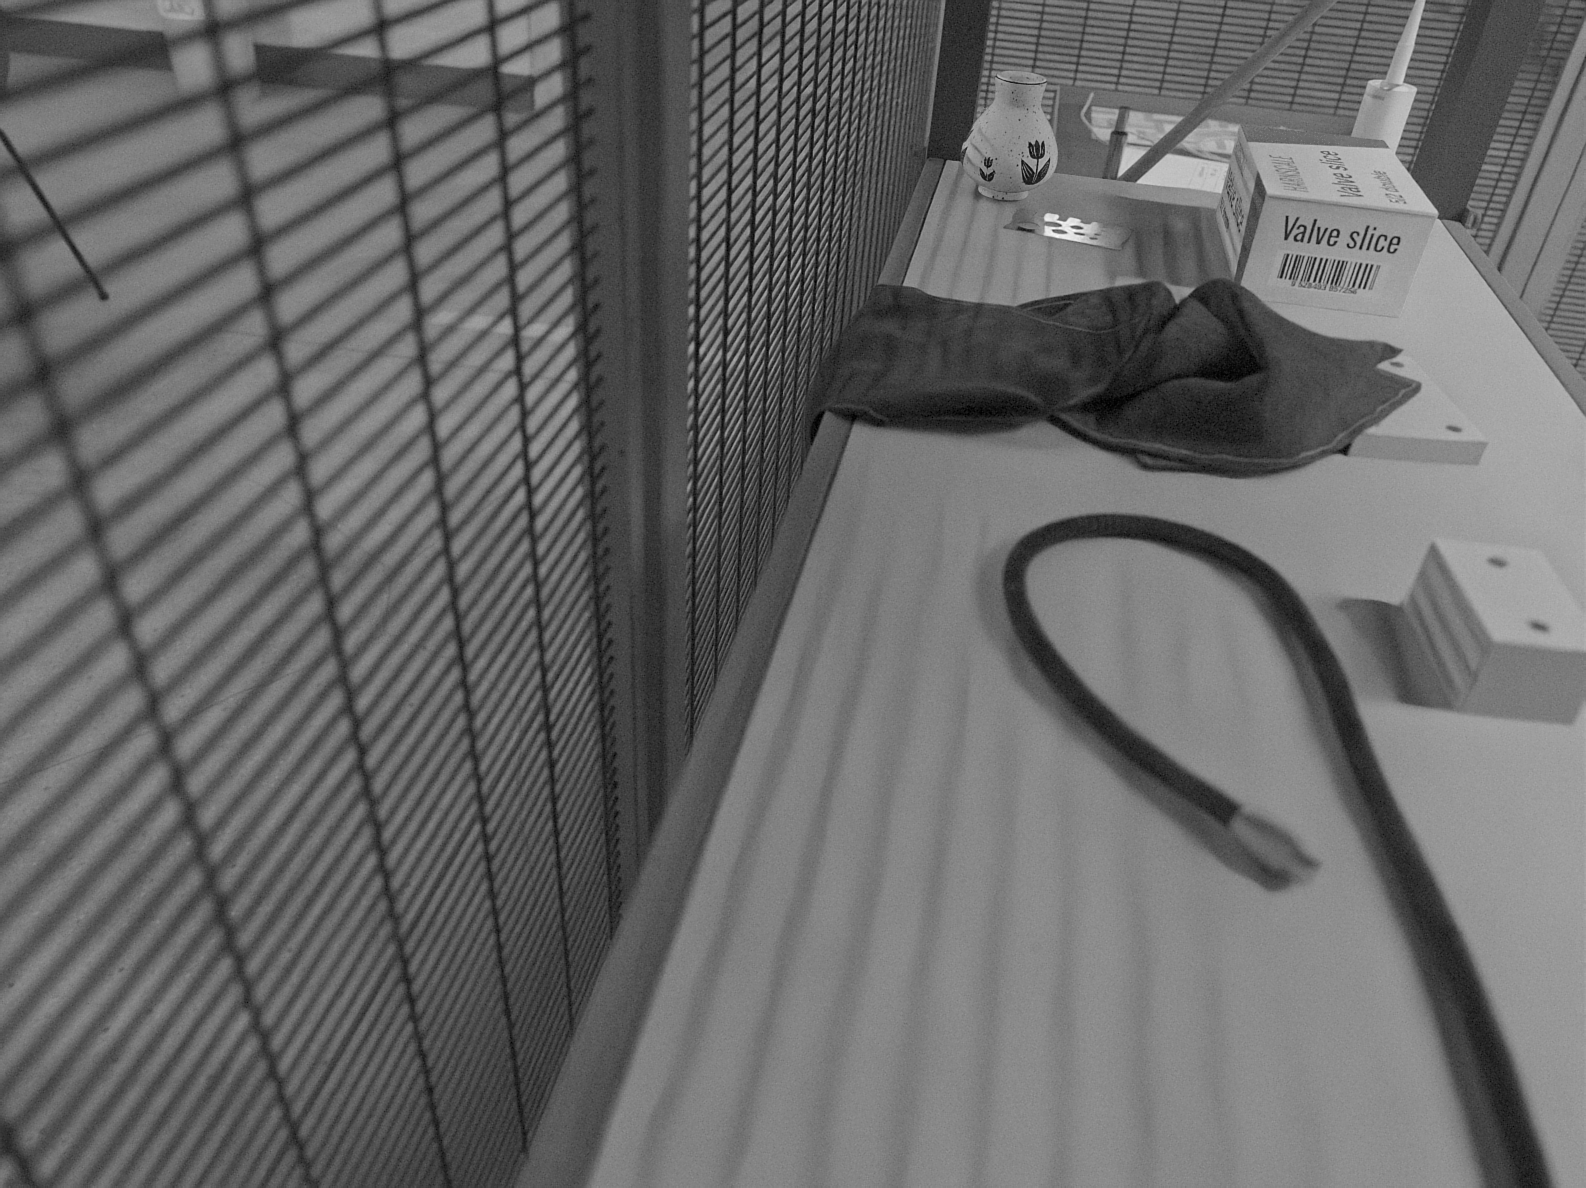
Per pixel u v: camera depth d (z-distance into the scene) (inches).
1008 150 40.89
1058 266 37.52
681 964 15.64
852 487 25.77
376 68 185.54
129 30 189.80
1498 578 21.51
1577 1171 14.09
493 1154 25.15
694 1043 14.72
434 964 19.99
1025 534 24.68
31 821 10.30
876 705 20.05
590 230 21.52
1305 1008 15.70
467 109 185.33
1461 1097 14.78
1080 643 21.79
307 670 14.40
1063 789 18.71
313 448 13.72
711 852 17.22
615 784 29.89
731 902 16.51
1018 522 25.04
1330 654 21.24
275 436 12.91
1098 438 27.91
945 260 37.32
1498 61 41.04
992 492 25.97
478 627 19.36
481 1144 24.30
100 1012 11.65
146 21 188.44
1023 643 21.39
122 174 151.35
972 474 26.56
